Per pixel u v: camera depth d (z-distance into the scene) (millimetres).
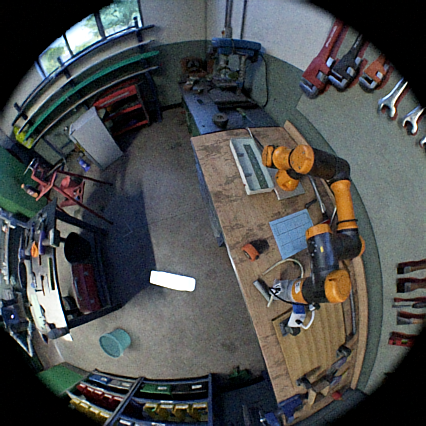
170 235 1471
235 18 363
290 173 543
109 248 1401
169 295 1284
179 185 1649
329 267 192
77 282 883
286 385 323
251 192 606
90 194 1613
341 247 207
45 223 569
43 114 696
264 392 655
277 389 318
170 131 1953
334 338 383
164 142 1874
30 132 632
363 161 356
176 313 1227
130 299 1242
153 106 1989
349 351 272
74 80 700
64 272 1243
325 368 314
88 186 1655
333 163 245
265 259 547
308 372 325
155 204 1573
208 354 1079
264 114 903
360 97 209
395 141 156
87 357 839
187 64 1210
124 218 1515
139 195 1606
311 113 525
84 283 909
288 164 371
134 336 1099
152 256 1399
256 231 581
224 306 1264
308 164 254
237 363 1034
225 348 1107
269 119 883
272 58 509
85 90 999
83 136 1081
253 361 1037
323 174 267
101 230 1323
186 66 1251
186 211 1553
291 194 624
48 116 851
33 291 411
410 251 160
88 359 828
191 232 1486
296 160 290
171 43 921
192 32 800
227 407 545
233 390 811
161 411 382
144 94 1674
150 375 914
